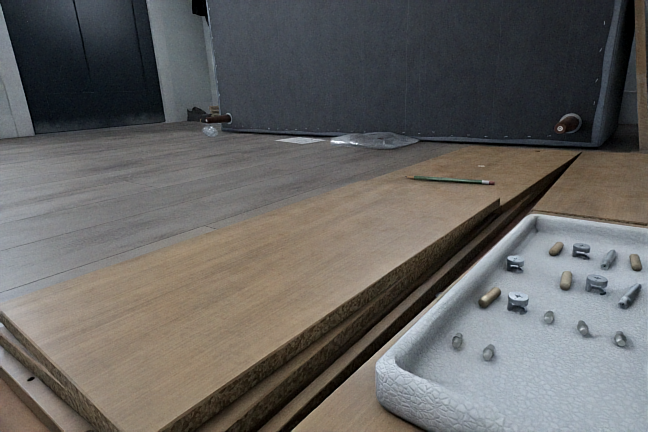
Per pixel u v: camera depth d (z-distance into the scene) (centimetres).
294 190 98.0
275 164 132.5
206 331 32.2
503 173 87.6
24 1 255.1
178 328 32.8
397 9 157.9
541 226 50.9
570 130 126.6
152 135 240.4
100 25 288.7
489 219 64.5
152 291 39.1
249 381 27.9
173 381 26.9
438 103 157.1
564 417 23.3
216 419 25.8
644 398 24.5
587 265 41.3
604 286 35.5
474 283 35.7
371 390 27.5
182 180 114.7
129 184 112.6
